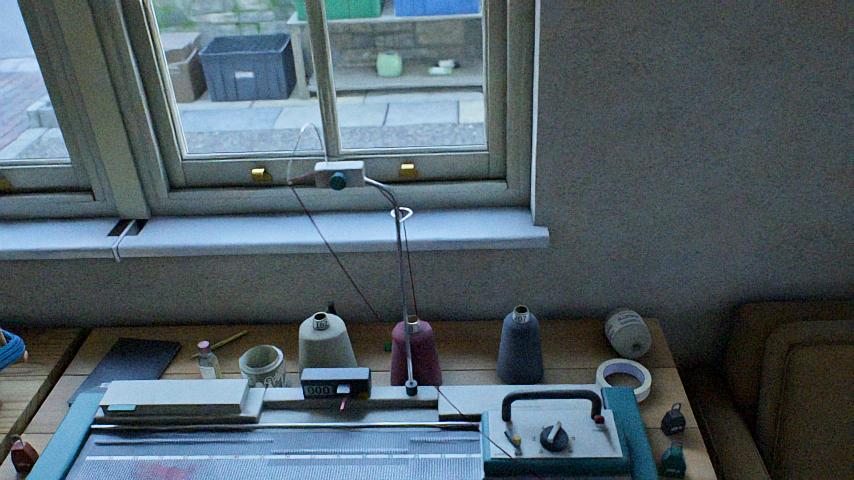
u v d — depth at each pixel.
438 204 1.646
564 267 1.616
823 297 1.631
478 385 1.491
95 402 1.402
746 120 1.422
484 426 1.246
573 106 1.421
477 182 1.620
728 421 1.533
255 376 1.440
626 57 1.367
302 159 1.626
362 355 1.589
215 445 1.310
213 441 1.316
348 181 1.130
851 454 1.451
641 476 1.188
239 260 1.640
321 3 1.454
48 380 1.587
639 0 1.312
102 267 1.665
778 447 1.486
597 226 1.559
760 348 1.492
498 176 1.628
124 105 1.547
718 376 1.654
